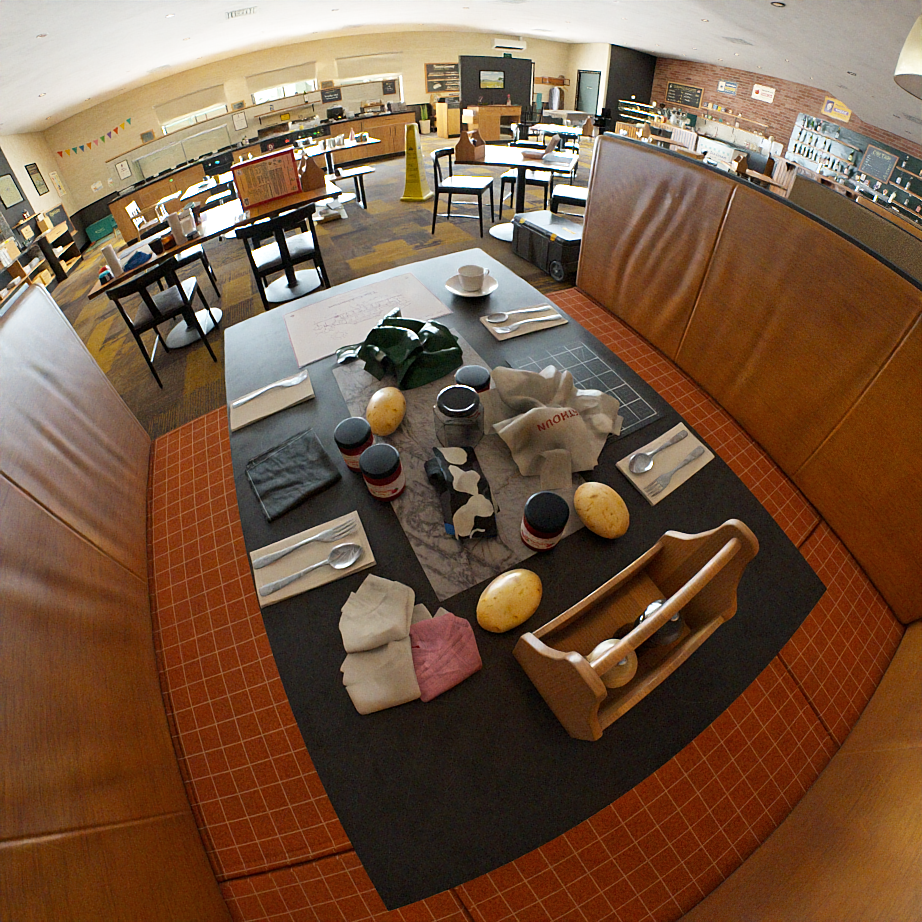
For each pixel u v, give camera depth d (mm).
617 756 413
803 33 1590
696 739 630
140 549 854
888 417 626
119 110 4279
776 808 490
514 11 4265
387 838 352
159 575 865
